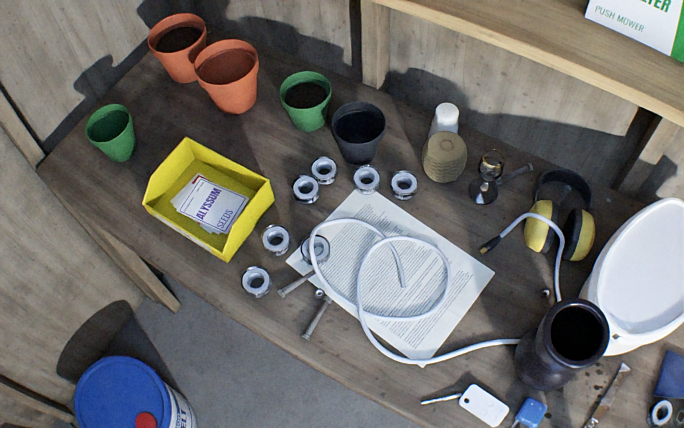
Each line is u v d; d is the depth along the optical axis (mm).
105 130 1060
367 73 1123
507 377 769
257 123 1100
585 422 705
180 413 1353
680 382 700
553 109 981
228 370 1621
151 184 952
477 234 926
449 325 830
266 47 1235
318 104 1041
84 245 1388
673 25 523
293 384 1589
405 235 933
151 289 1558
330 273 896
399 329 831
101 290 1528
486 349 800
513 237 918
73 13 1064
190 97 1153
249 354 1653
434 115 1007
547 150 1072
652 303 688
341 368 797
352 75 1247
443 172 958
